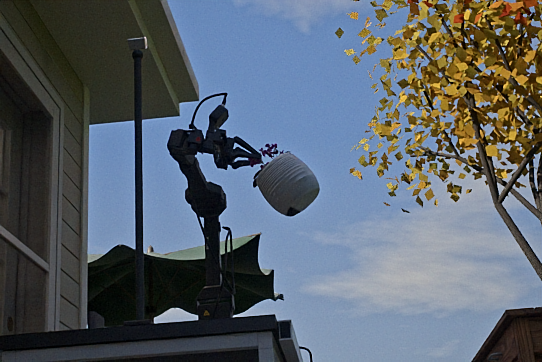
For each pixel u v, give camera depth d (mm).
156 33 4213
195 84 4802
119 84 4496
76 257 4096
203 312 2401
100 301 7545
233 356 2142
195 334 1888
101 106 4713
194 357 2124
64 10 3839
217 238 2470
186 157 2223
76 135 4275
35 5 3790
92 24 3957
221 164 2239
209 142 2181
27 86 3517
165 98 4671
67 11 3848
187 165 2273
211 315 2394
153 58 4271
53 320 3550
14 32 3535
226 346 1883
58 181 3773
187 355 2095
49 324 3497
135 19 3940
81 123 4381
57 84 4044
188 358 2132
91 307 7633
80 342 1903
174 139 2188
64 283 3884
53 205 3681
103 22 3947
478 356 3629
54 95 3817
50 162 3721
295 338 2082
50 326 3507
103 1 3793
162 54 4401
